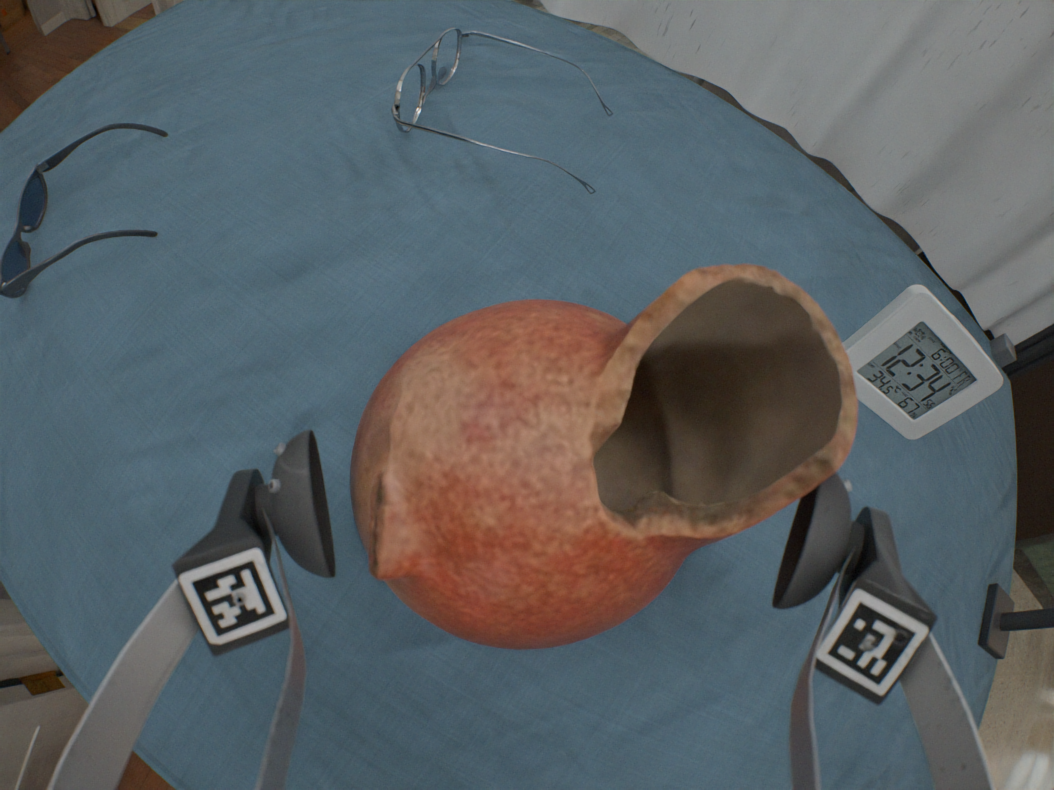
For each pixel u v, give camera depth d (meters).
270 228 0.226
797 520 0.112
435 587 0.101
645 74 0.363
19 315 0.172
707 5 0.304
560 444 0.095
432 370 0.109
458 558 0.096
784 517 0.218
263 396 0.192
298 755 0.137
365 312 0.217
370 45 0.312
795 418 0.104
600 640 0.180
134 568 0.150
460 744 0.153
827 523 0.079
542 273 0.244
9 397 0.155
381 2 0.352
